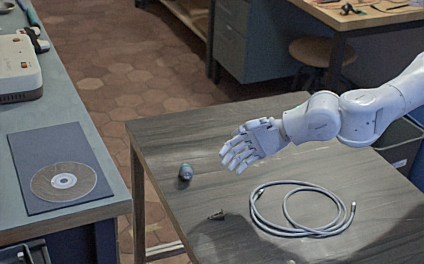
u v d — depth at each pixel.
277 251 1.136
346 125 1.113
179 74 3.414
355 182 1.348
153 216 2.290
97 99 3.104
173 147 1.443
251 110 1.625
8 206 0.942
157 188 1.318
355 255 1.136
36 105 1.234
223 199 1.271
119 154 2.658
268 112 1.619
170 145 1.450
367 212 1.253
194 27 3.577
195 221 1.203
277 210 1.246
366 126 1.101
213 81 3.311
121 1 4.491
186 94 3.199
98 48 3.690
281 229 1.190
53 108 1.227
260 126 1.165
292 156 1.431
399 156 2.150
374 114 1.099
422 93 1.188
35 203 0.946
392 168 1.405
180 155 1.413
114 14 4.235
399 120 2.285
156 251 1.818
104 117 2.943
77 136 1.128
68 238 1.046
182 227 1.185
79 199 0.960
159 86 3.268
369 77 2.959
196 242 1.148
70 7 4.324
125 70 3.428
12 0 1.800
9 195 0.967
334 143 1.492
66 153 1.075
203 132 1.511
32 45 1.454
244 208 1.247
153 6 4.424
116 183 1.009
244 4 2.753
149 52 3.671
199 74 3.426
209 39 3.247
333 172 1.379
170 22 4.145
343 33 2.112
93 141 1.122
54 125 1.160
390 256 1.138
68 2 4.418
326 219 1.227
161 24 4.110
